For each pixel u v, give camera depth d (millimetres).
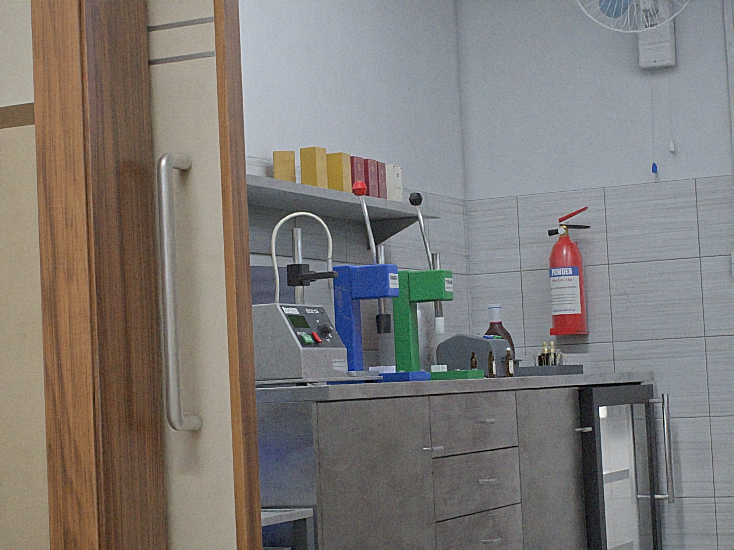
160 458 1953
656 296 5444
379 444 3638
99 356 1859
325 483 3400
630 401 5148
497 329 5439
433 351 4839
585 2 5586
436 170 5526
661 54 5407
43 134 1893
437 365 4402
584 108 5573
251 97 4447
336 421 3463
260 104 4488
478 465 4129
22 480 1895
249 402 1960
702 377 5370
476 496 4104
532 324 5620
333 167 4539
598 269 5531
